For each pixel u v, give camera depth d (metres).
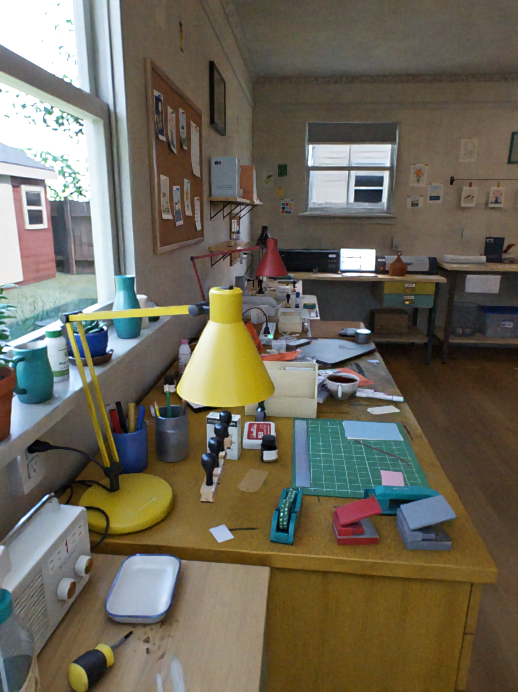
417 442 1.189
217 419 1.078
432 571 0.777
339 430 1.244
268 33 3.285
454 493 0.973
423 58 3.777
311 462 1.082
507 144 4.348
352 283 4.821
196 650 0.618
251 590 0.717
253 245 4.813
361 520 0.857
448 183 4.484
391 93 4.326
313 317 2.608
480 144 4.369
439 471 1.056
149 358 1.622
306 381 1.340
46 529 0.649
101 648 0.590
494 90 4.242
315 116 4.437
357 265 4.295
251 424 1.231
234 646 0.624
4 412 0.671
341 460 1.092
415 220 4.601
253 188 3.242
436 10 2.887
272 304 2.838
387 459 1.099
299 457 1.099
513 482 2.398
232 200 2.496
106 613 0.674
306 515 0.897
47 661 0.601
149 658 0.606
